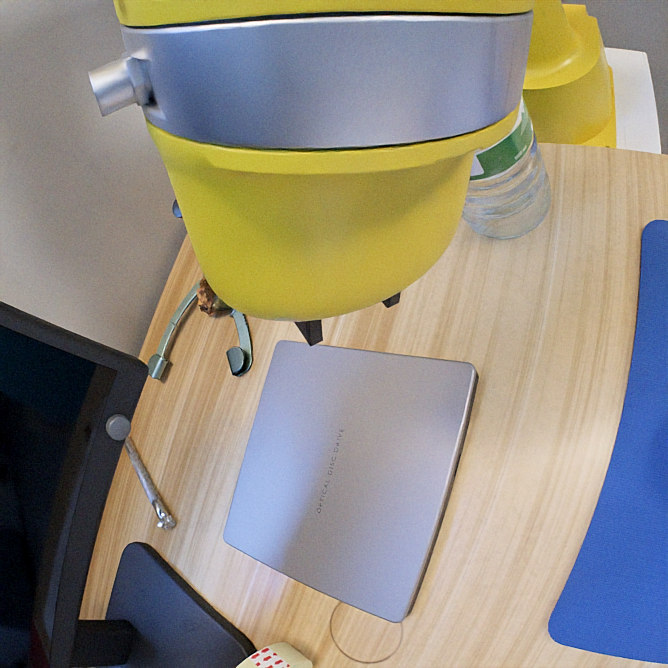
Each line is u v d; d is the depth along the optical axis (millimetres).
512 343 223
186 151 63
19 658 160
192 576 296
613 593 142
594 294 202
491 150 174
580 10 245
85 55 317
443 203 91
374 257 91
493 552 191
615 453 169
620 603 138
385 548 211
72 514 190
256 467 277
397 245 92
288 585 250
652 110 259
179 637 268
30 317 167
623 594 139
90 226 374
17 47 257
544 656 151
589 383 191
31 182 316
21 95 281
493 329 232
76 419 187
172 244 451
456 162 84
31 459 171
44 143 315
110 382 198
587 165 222
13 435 163
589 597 149
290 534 246
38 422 173
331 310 103
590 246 210
